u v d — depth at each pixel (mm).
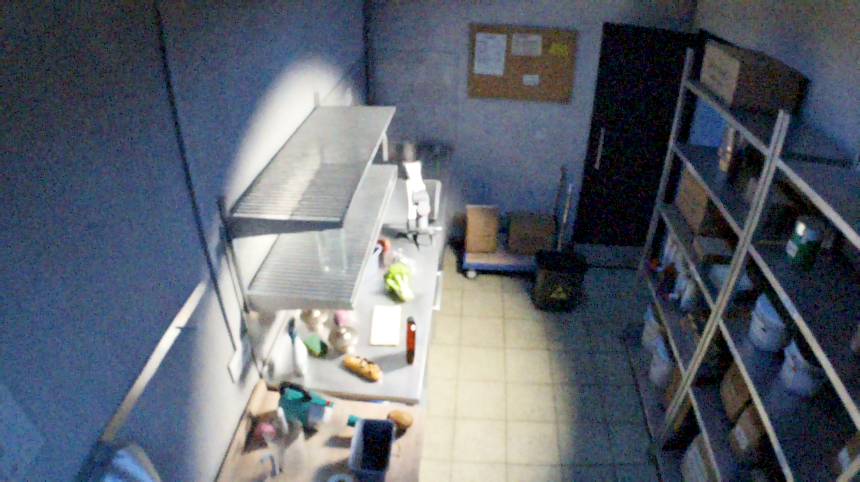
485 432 2785
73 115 851
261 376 1939
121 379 1046
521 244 3921
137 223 1107
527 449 2679
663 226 3908
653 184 3655
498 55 3486
